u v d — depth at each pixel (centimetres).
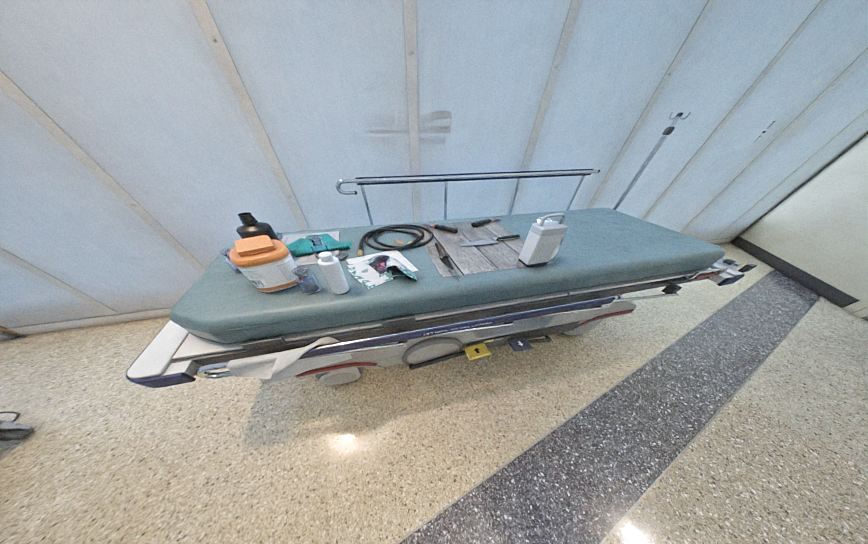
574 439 93.8
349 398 106.2
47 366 117.7
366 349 73.4
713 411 103.4
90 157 85.0
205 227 112.9
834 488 82.2
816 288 176.2
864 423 100.1
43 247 103.4
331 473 83.9
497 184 132.0
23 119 74.8
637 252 92.7
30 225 96.3
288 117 89.5
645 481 83.2
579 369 119.9
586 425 98.1
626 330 142.5
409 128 101.3
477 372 117.8
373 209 126.1
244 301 65.7
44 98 72.7
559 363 122.7
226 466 85.2
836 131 162.0
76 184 89.9
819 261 178.6
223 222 113.2
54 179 87.4
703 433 96.1
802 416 102.1
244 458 87.3
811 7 102.1
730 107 129.4
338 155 103.0
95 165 86.9
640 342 134.9
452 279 75.9
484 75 93.7
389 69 85.9
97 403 103.1
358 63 82.9
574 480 83.1
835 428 98.3
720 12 96.0
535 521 74.6
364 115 94.4
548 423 98.6
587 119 116.4
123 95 75.9
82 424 96.1
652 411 103.1
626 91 110.7
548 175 123.8
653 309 158.5
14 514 74.5
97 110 77.0
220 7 67.7
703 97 121.7
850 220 168.2
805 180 196.4
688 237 105.2
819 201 186.8
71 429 94.5
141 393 107.0
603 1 85.4
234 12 68.9
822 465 87.7
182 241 115.3
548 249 77.6
